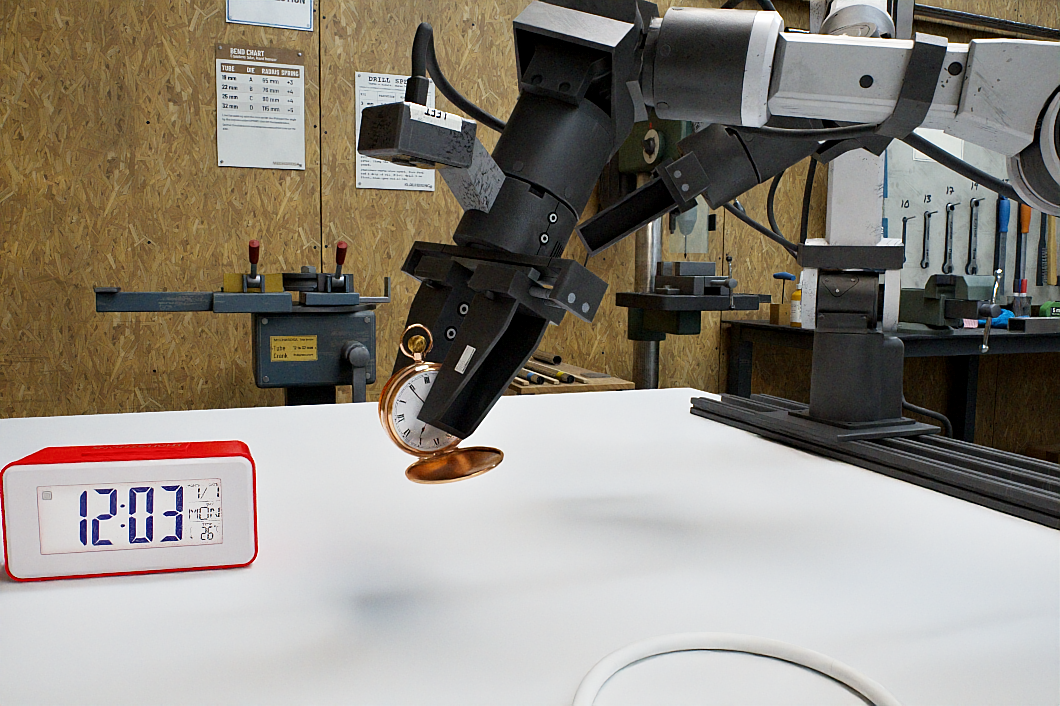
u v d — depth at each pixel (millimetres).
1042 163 369
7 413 1906
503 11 2229
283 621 405
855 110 398
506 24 2235
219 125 2004
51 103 1876
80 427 881
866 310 791
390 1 2122
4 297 1881
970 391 2868
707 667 363
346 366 1664
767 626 406
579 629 401
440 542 527
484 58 2223
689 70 411
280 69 2041
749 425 898
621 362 2458
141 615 409
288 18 2037
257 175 2050
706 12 415
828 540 537
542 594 444
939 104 379
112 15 1902
